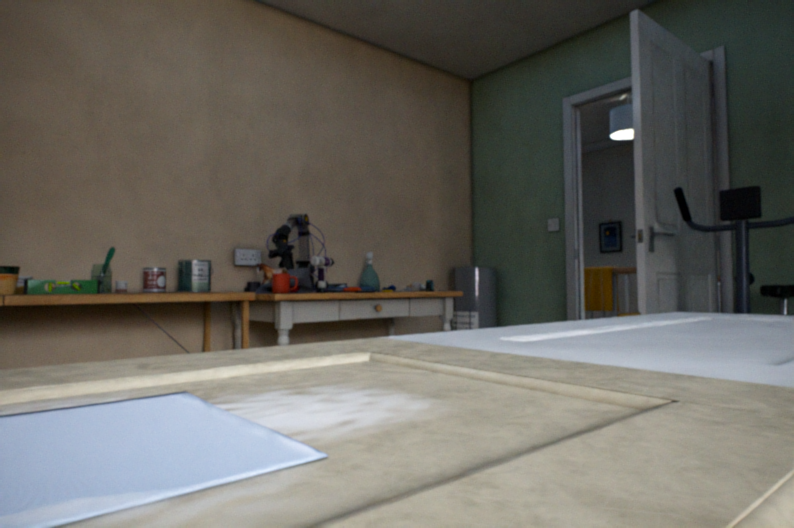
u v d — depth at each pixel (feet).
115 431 0.699
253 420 0.765
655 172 7.441
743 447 0.575
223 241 9.085
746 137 8.553
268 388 1.030
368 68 11.318
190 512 0.461
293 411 0.837
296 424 0.741
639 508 0.419
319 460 0.598
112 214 7.975
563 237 11.212
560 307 11.232
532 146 11.903
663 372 1.074
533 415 0.800
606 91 10.473
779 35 8.227
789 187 8.080
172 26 8.663
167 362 1.269
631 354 1.360
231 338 9.111
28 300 5.703
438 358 1.308
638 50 7.223
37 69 7.425
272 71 9.822
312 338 10.160
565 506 0.424
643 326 2.480
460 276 12.036
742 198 6.226
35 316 7.299
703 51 9.097
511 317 12.265
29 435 0.682
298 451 0.613
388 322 11.028
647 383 0.955
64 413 0.801
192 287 7.996
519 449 0.634
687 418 0.701
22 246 7.234
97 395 0.973
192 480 0.525
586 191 19.708
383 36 11.046
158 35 8.513
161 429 0.705
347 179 10.845
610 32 10.469
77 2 7.780
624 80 10.164
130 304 8.090
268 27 9.803
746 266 6.200
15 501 0.476
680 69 8.127
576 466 0.518
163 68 8.544
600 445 0.585
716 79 8.895
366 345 1.613
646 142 7.256
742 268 6.211
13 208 7.185
